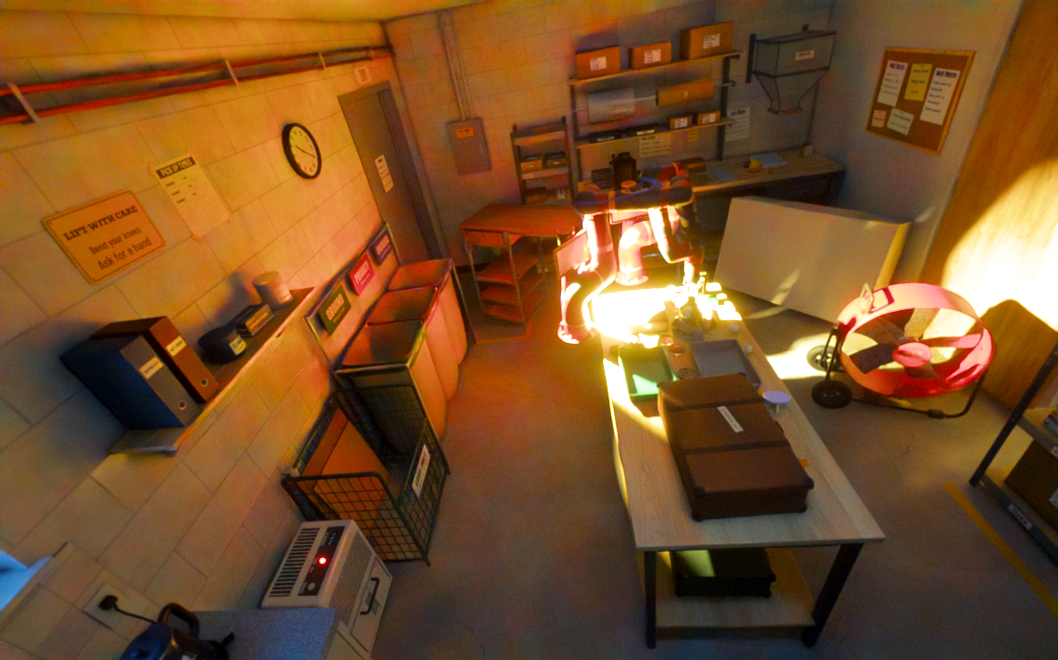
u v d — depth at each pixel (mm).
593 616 1956
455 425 3085
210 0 1553
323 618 1280
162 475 1432
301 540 1875
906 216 3042
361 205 3022
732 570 1679
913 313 2439
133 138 1464
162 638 1095
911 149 2932
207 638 1288
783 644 1761
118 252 1368
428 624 2041
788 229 3310
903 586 1857
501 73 3950
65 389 1193
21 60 1179
